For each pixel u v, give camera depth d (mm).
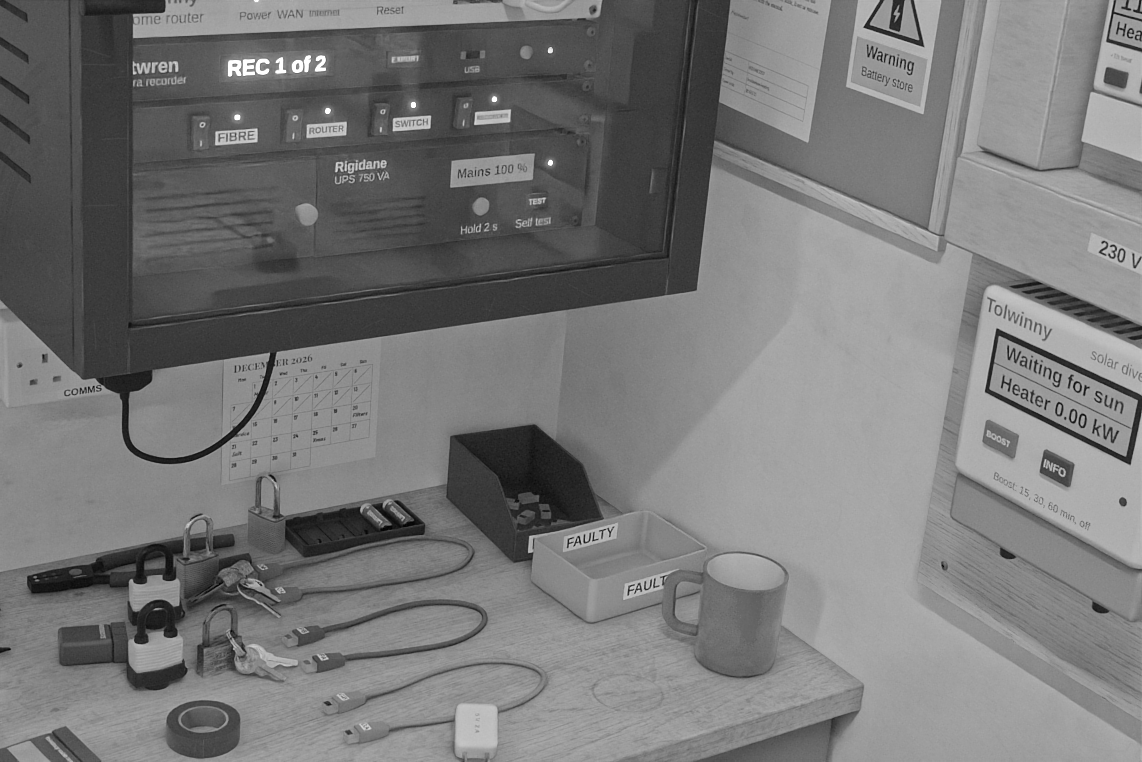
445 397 2098
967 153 1498
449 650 1799
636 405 2064
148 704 1668
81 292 1352
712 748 1719
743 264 1876
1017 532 1522
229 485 1980
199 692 1693
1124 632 1515
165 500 1943
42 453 1847
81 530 1901
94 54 1294
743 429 1913
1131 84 1389
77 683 1690
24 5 1368
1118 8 1388
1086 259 1403
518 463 2135
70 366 1395
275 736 1639
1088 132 1429
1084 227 1401
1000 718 1667
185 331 1409
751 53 1810
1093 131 1424
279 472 2007
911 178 1656
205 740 1592
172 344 1407
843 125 1719
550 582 1908
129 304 1380
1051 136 1455
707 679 1791
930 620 1724
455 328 2072
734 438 1928
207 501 1972
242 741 1628
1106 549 1438
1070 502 1460
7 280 1491
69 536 1896
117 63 1306
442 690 1732
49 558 1892
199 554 1851
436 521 2050
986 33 1570
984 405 1521
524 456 2135
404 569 1942
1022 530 1517
